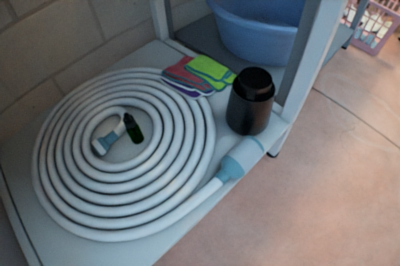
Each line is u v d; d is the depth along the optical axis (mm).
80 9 544
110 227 374
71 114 516
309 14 377
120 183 420
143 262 356
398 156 632
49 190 409
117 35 695
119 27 677
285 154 660
